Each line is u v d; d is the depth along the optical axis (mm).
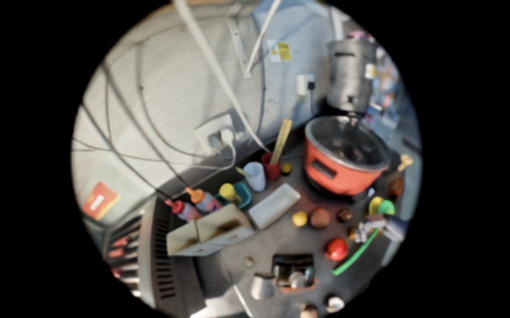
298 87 328
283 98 335
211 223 214
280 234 237
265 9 106
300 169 381
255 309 89
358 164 131
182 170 301
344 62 177
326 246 167
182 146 262
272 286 90
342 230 176
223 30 130
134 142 176
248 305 101
